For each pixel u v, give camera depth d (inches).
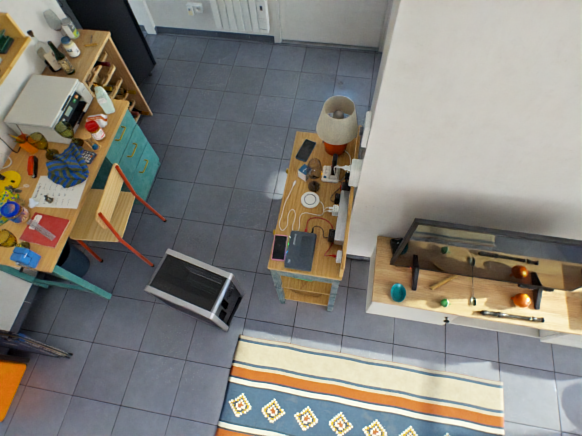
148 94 137.42
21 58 91.82
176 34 150.61
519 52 41.15
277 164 121.86
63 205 84.76
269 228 112.23
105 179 105.33
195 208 116.25
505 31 39.29
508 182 62.52
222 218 114.36
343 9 130.50
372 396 91.59
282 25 140.40
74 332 101.56
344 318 100.06
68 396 94.77
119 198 98.43
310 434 88.73
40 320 103.38
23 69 92.81
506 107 48.34
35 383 96.44
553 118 48.62
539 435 86.73
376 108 52.54
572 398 89.65
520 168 58.75
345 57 141.04
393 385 92.39
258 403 92.04
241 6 130.84
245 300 103.24
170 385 94.81
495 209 70.74
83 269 106.66
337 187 80.95
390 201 74.87
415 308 82.34
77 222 95.92
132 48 127.16
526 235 61.48
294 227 77.36
